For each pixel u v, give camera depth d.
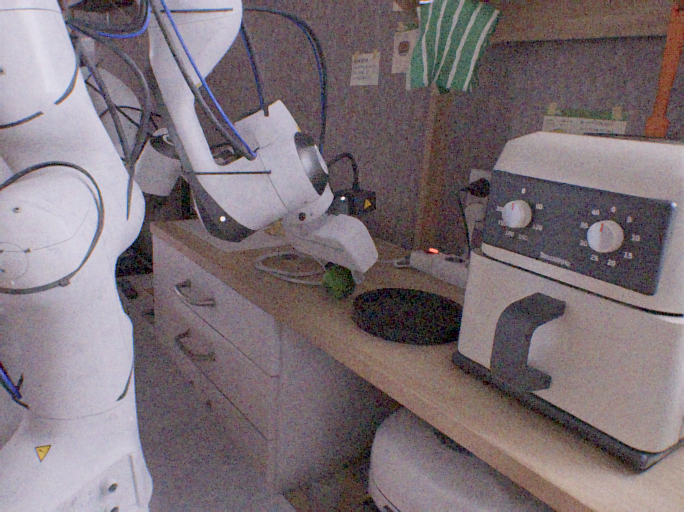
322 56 0.843
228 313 1.049
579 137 0.573
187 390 0.887
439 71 0.888
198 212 0.711
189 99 0.647
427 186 1.142
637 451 0.523
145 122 0.590
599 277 0.526
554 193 0.556
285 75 1.649
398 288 0.936
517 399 0.648
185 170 0.681
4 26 0.460
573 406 0.572
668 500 0.494
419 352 0.752
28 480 0.541
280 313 0.881
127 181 0.593
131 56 2.768
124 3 2.636
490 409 0.623
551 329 0.584
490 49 1.059
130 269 2.129
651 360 0.501
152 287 2.036
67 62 0.504
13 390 0.557
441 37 0.866
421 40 0.863
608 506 0.481
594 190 0.522
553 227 0.561
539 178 0.572
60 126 0.515
